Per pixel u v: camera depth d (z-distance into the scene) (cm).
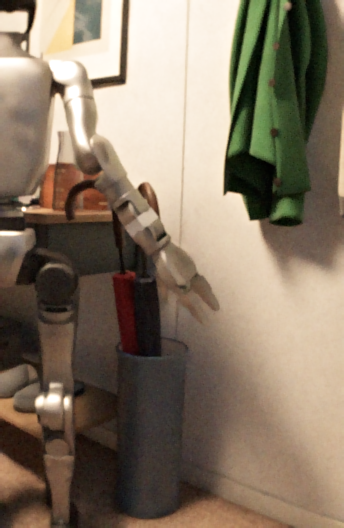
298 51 113.4
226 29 135.4
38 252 114.4
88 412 153.6
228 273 141.9
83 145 102.1
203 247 146.4
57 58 176.8
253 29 112.4
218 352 146.1
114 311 170.4
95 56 165.2
